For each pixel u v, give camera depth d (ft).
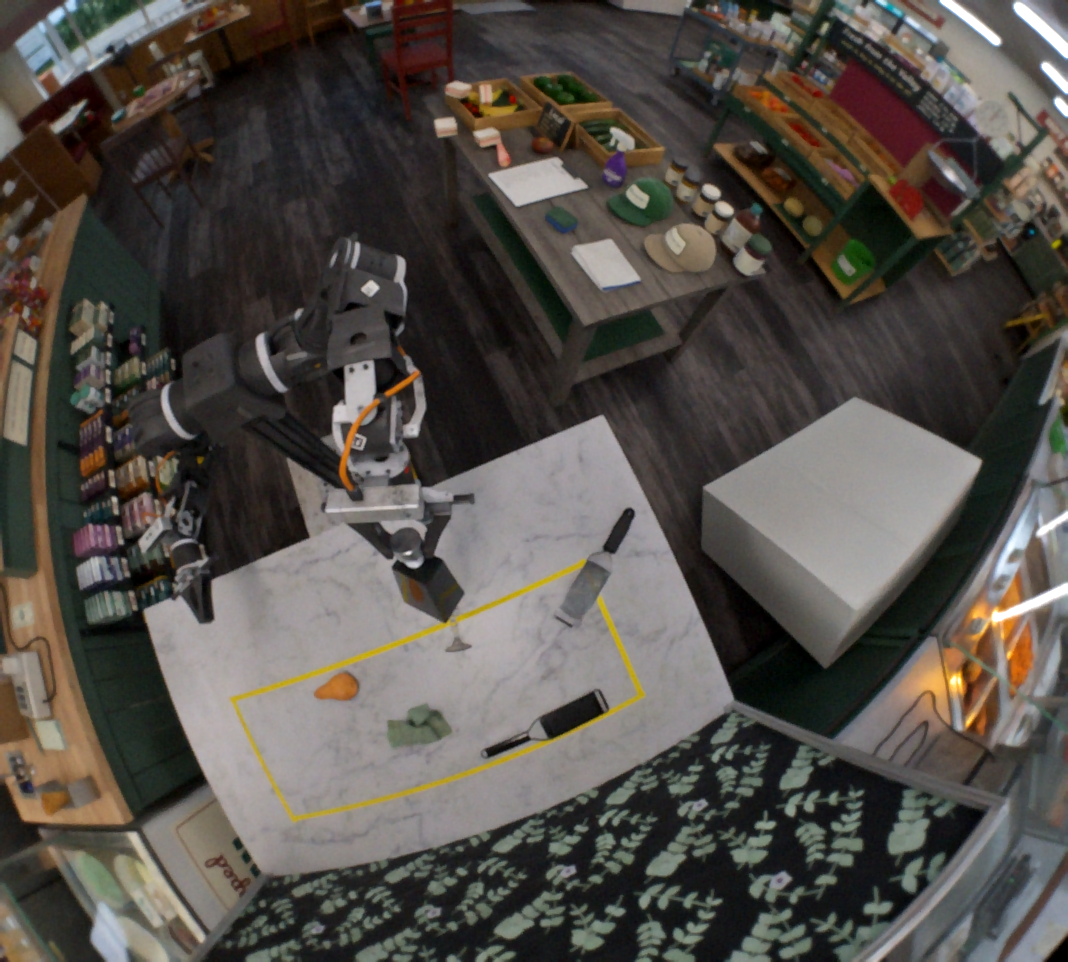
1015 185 4.132
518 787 2.752
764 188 7.415
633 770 2.761
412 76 8.498
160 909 1.527
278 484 5.689
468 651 3.037
